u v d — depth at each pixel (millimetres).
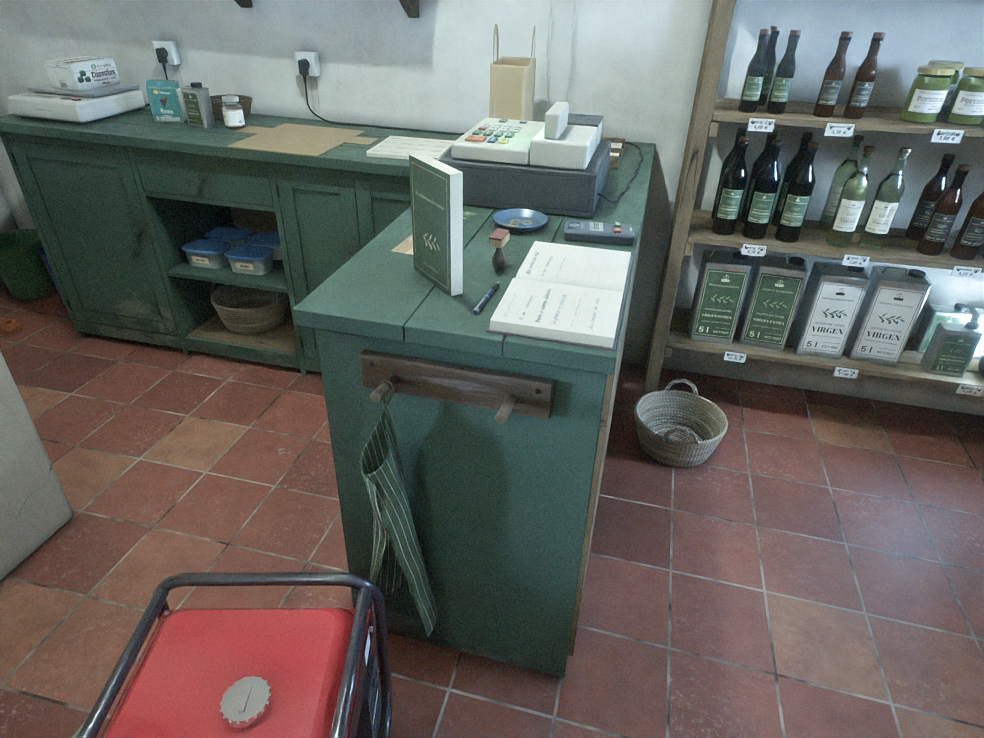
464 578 1459
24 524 1785
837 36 2014
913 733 1473
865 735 1465
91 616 1671
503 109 2055
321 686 1081
